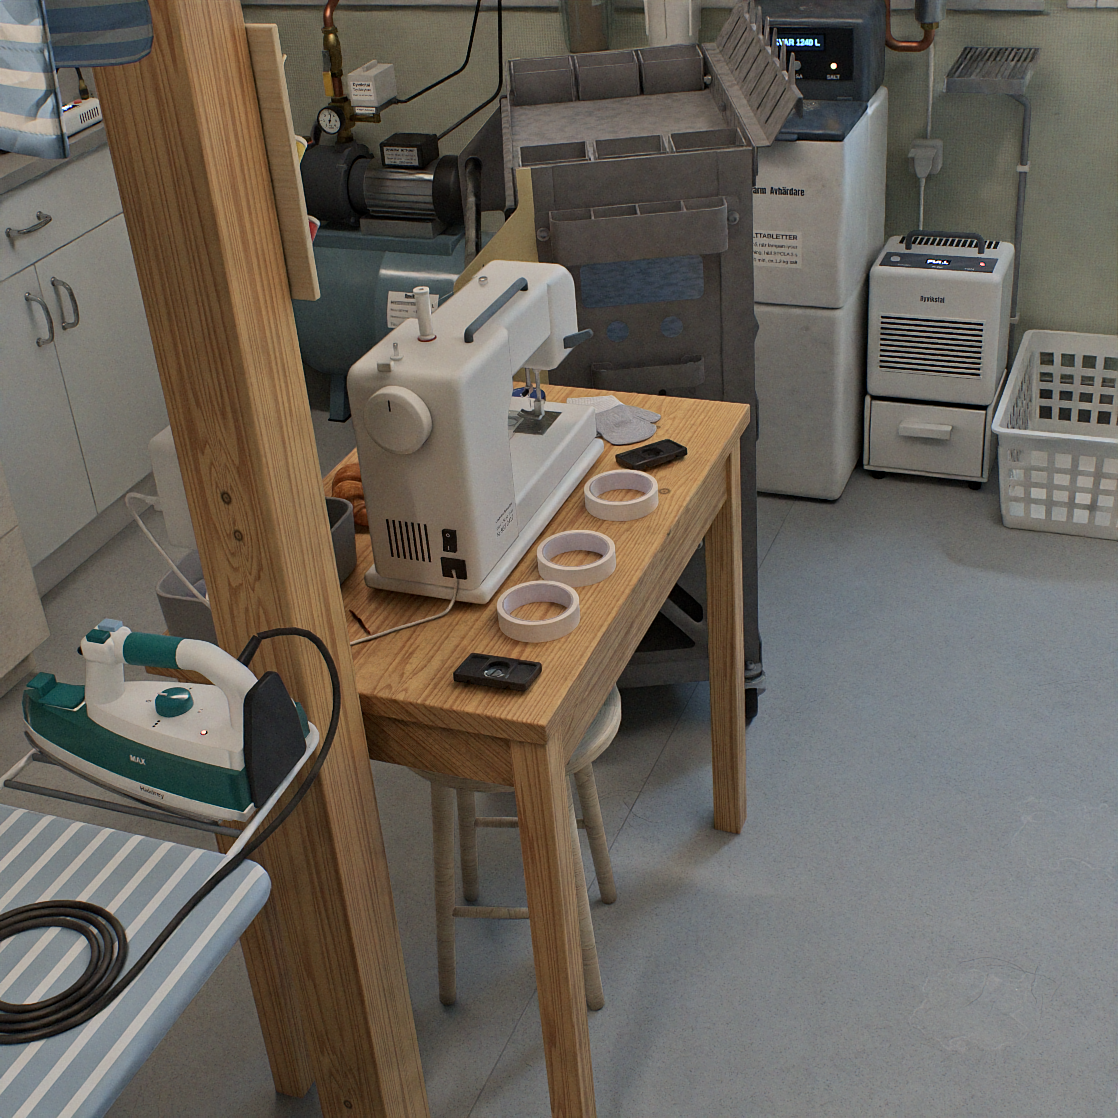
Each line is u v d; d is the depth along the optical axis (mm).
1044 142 3456
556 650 1778
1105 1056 2167
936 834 2570
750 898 2478
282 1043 2158
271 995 2112
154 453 1529
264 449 1466
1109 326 3606
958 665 2959
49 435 3281
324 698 1634
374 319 3810
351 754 1706
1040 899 2429
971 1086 2141
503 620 1803
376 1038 1857
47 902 1271
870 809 2634
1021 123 3454
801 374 3356
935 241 3424
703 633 2763
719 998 2308
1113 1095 2111
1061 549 3275
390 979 1872
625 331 2578
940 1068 2171
